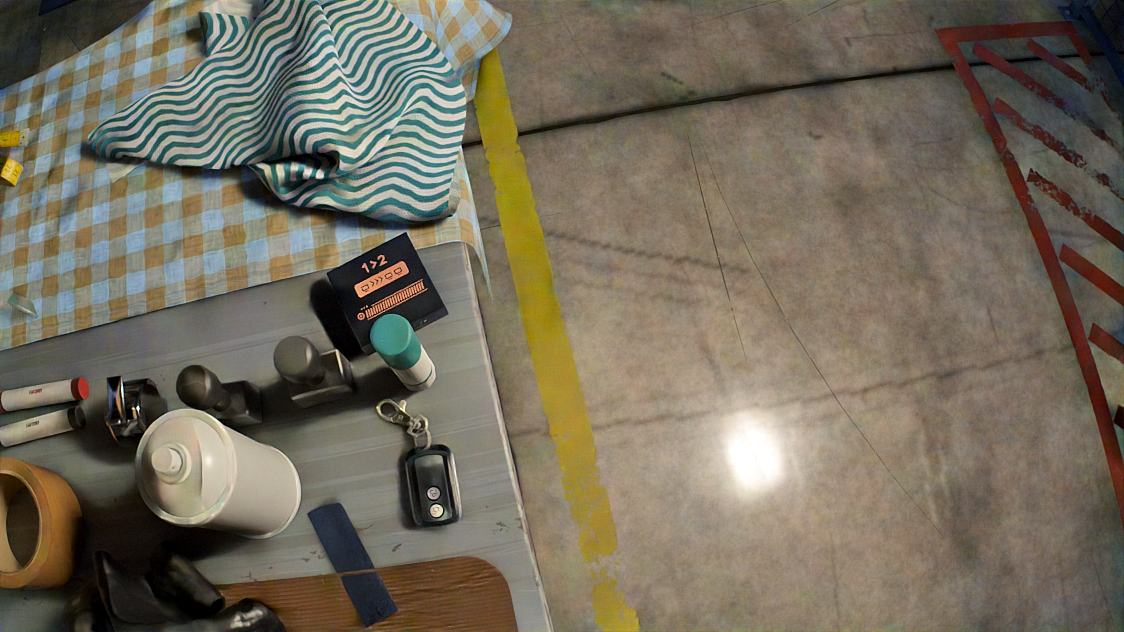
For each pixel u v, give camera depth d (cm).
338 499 51.6
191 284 56.7
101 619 44.8
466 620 48.5
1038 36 178.1
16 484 49.9
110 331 55.5
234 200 59.1
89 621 44.4
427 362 51.3
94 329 55.5
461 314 56.2
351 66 63.3
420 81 60.5
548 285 152.8
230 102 61.3
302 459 52.5
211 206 59.0
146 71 63.9
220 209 58.9
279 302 56.4
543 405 144.9
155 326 55.7
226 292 56.5
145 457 39.4
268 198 59.2
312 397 51.3
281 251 57.6
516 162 161.9
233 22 64.5
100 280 56.8
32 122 62.4
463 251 57.9
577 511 138.2
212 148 59.6
